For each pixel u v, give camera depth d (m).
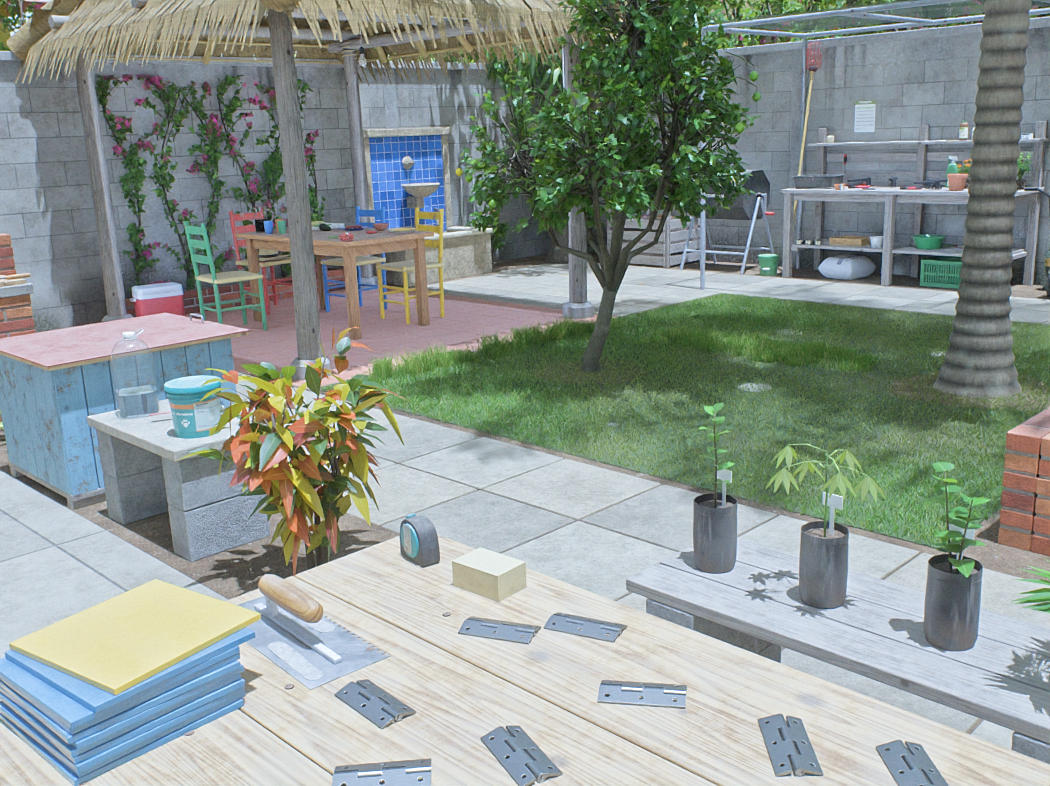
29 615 3.409
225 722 1.164
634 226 11.321
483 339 7.046
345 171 10.590
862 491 2.163
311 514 3.490
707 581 2.427
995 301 5.507
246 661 1.299
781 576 2.437
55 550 3.954
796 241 10.077
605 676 1.231
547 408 5.628
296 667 1.277
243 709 1.191
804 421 5.216
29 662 1.148
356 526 4.080
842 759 1.054
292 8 5.670
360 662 1.284
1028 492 3.572
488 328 8.084
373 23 6.042
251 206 9.891
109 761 1.081
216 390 3.426
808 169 10.518
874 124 9.927
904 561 3.557
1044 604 1.845
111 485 4.191
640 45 5.880
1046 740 1.804
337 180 10.538
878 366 6.318
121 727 1.082
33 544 4.022
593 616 1.384
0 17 8.487
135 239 8.978
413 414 5.690
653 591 2.401
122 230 9.036
